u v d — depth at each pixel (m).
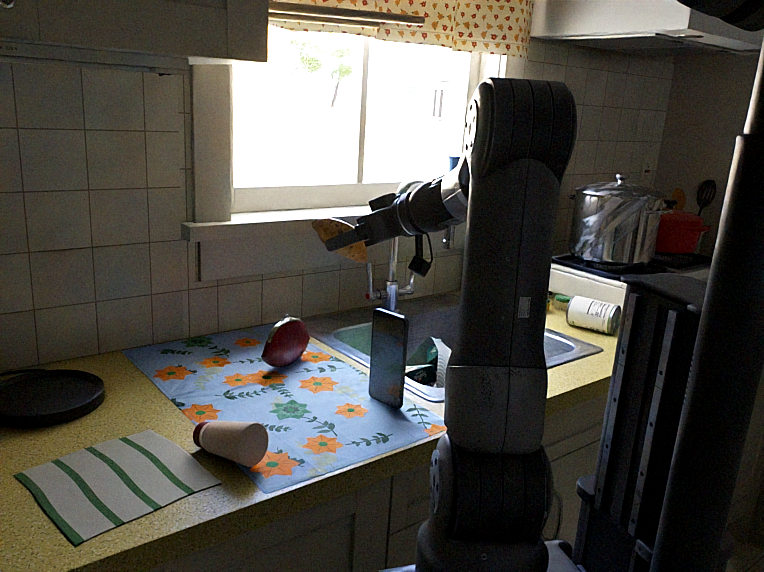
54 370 1.173
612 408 0.773
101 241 1.258
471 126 0.636
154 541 0.784
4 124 1.111
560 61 1.948
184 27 0.948
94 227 1.243
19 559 0.738
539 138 0.601
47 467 0.913
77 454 0.950
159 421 1.061
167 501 0.854
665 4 1.526
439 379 1.475
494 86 0.607
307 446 1.011
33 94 1.126
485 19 1.688
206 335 1.446
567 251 2.212
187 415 1.084
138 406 1.106
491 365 0.646
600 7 1.653
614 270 1.868
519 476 0.653
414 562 1.174
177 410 1.101
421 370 1.455
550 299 1.890
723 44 1.745
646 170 2.374
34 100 1.130
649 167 2.384
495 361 0.645
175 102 1.279
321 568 1.042
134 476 0.906
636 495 0.738
